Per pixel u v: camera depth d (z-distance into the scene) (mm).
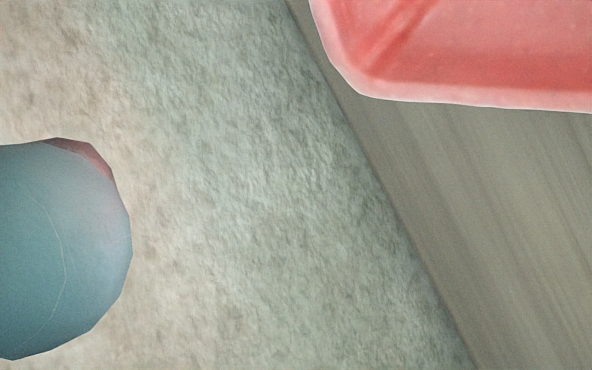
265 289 303
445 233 312
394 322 331
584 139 277
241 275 299
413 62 251
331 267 318
